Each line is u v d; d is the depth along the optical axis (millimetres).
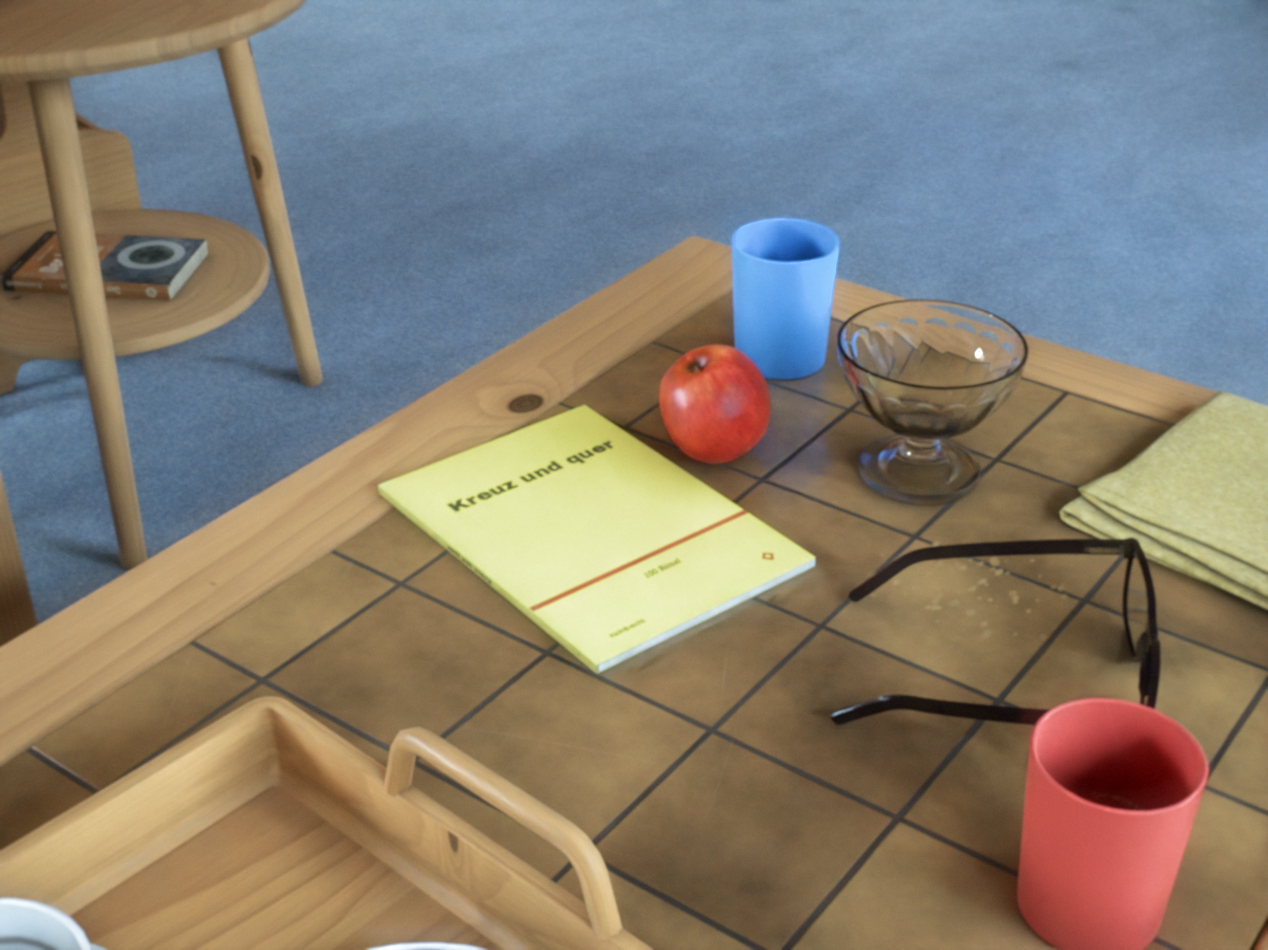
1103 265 2286
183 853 738
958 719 818
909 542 943
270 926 702
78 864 710
